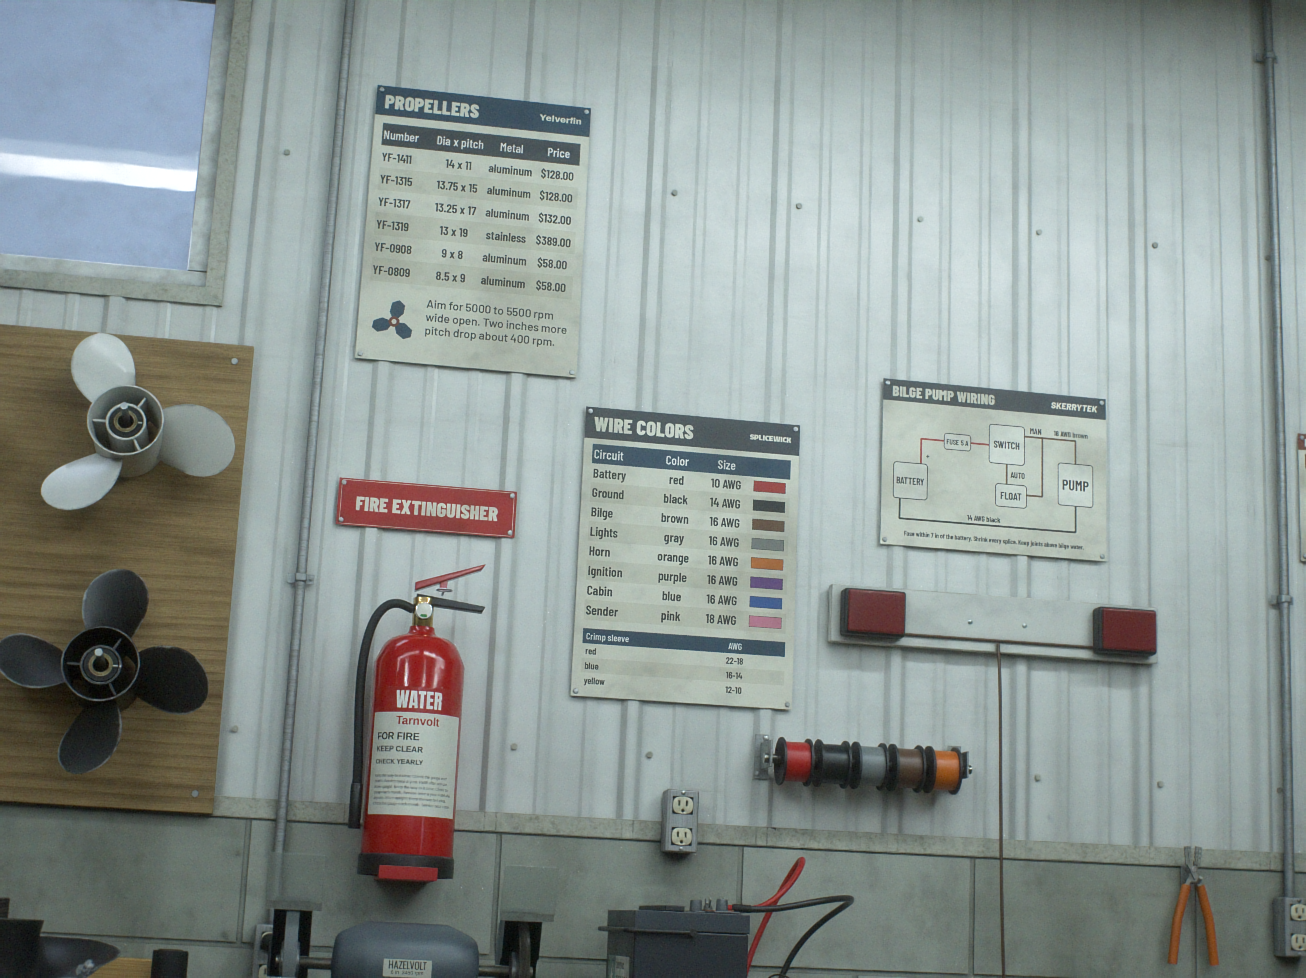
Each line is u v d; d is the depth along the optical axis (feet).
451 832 10.199
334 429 10.961
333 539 10.842
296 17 11.422
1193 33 12.439
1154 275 12.040
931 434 11.540
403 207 11.265
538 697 10.862
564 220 11.417
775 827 10.918
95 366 10.488
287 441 10.902
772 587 11.186
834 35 11.994
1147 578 11.603
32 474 10.545
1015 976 10.997
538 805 10.734
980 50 12.145
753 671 11.068
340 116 11.250
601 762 10.850
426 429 11.051
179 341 10.829
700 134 11.700
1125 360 11.890
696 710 11.000
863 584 11.317
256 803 10.463
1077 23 12.307
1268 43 12.420
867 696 11.186
